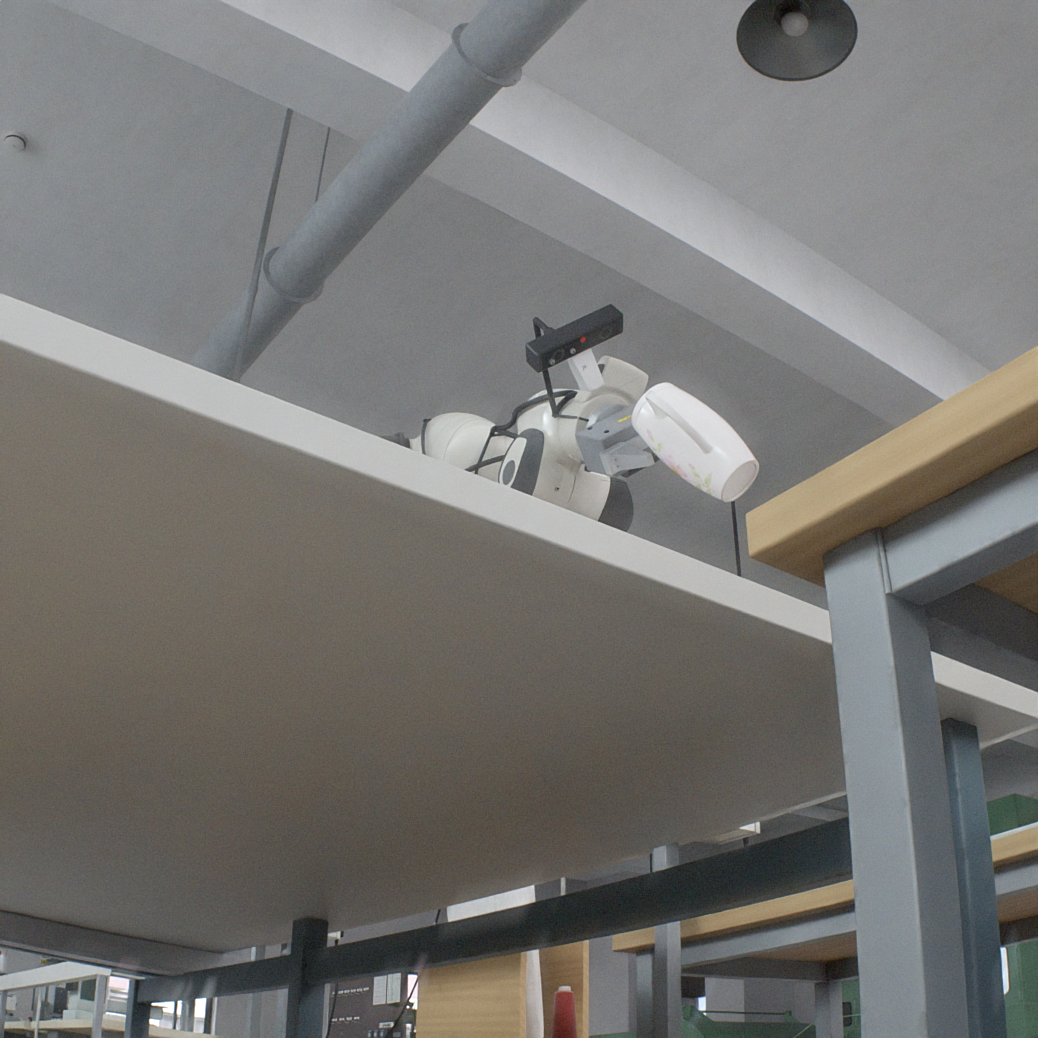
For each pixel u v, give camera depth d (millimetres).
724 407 6162
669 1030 1661
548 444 1446
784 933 1679
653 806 1283
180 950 2416
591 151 4311
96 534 752
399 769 1175
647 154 4549
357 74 3741
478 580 796
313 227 3756
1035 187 4614
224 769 1201
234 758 1165
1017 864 1385
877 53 4075
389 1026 7746
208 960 2444
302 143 4594
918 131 4405
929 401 5286
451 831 1393
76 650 930
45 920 2265
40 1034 5210
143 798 1325
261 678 966
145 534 750
